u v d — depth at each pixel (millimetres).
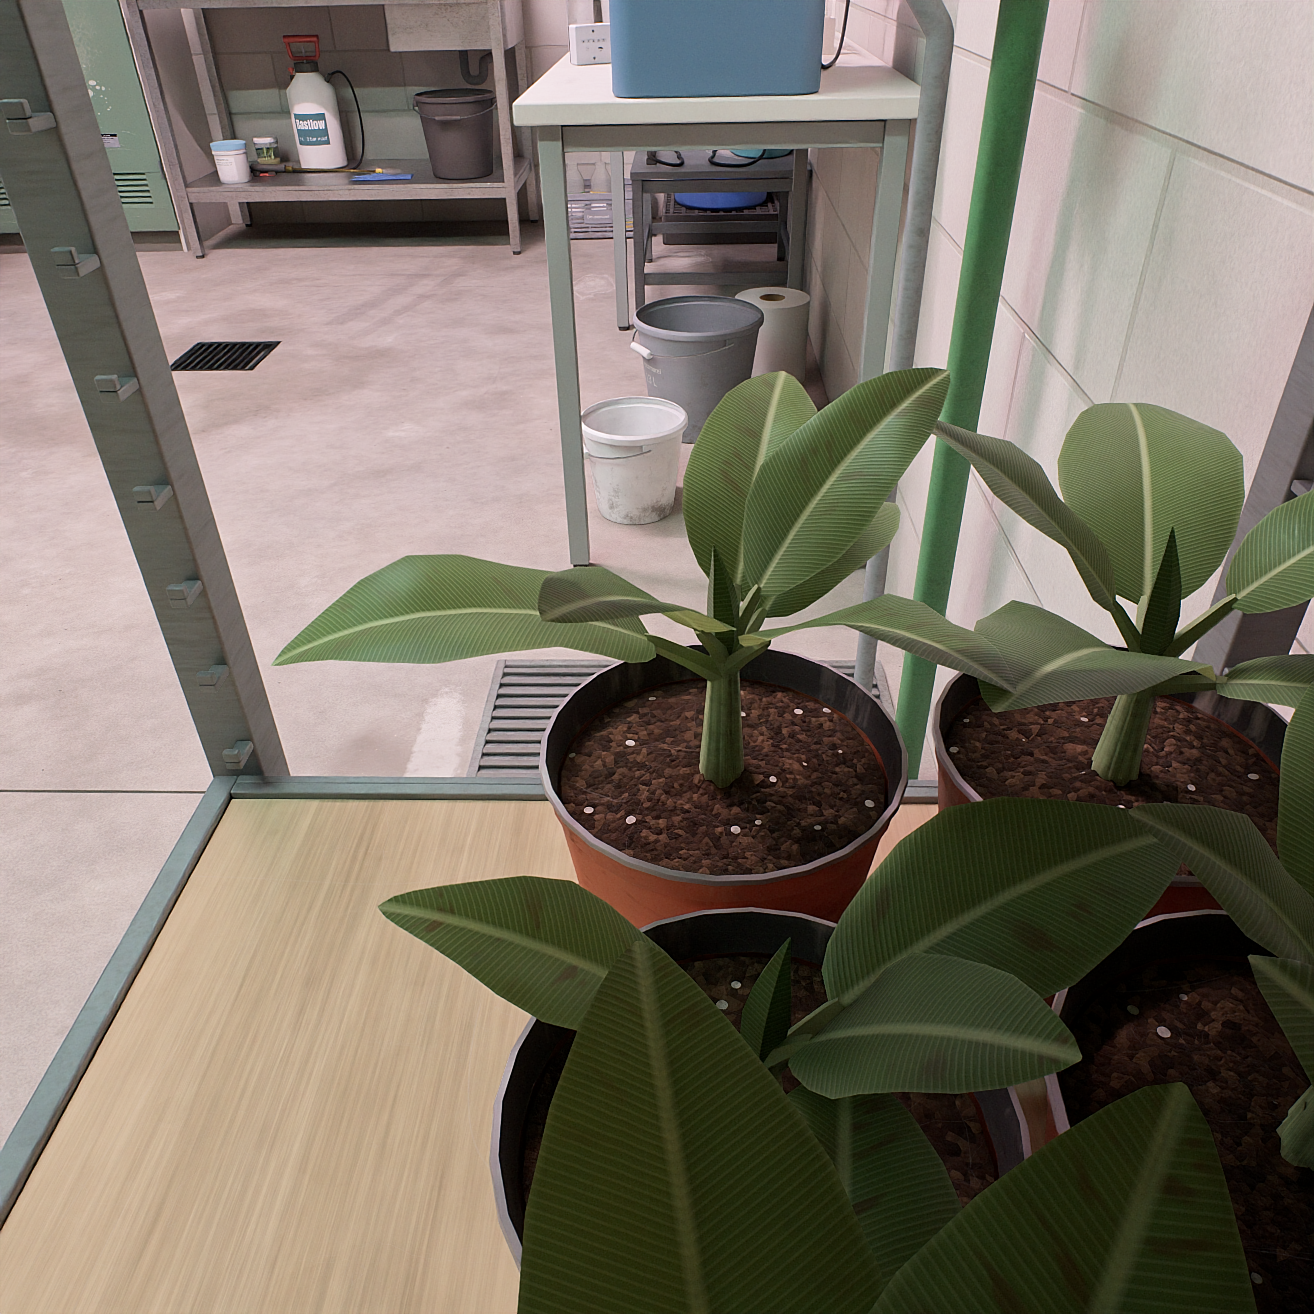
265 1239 361
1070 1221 127
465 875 500
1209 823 233
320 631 316
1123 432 428
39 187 393
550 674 1642
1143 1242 126
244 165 3811
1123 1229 127
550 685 1622
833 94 1462
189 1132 394
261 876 502
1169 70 739
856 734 419
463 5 3517
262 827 530
